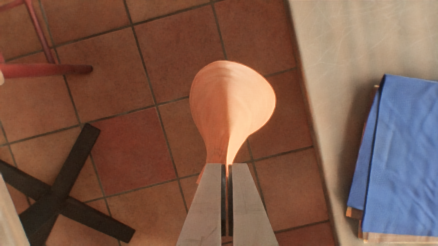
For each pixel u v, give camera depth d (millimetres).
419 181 370
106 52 1129
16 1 910
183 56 1120
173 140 1168
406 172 369
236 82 273
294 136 1147
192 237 131
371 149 368
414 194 373
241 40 1104
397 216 378
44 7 1114
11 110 1175
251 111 240
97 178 1203
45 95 1161
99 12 1109
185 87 1136
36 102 1166
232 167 165
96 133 1149
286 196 1182
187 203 1202
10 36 1134
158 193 1201
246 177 159
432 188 371
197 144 1166
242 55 1111
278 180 1174
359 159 373
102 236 1236
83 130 1148
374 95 362
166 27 1107
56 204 1124
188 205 1203
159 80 1136
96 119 1169
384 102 358
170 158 1179
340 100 377
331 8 362
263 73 1118
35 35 1130
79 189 1211
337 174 391
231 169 165
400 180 371
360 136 383
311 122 387
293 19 367
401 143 365
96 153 1187
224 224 144
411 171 369
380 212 378
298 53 373
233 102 230
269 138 1152
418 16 360
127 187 1202
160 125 1161
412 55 367
